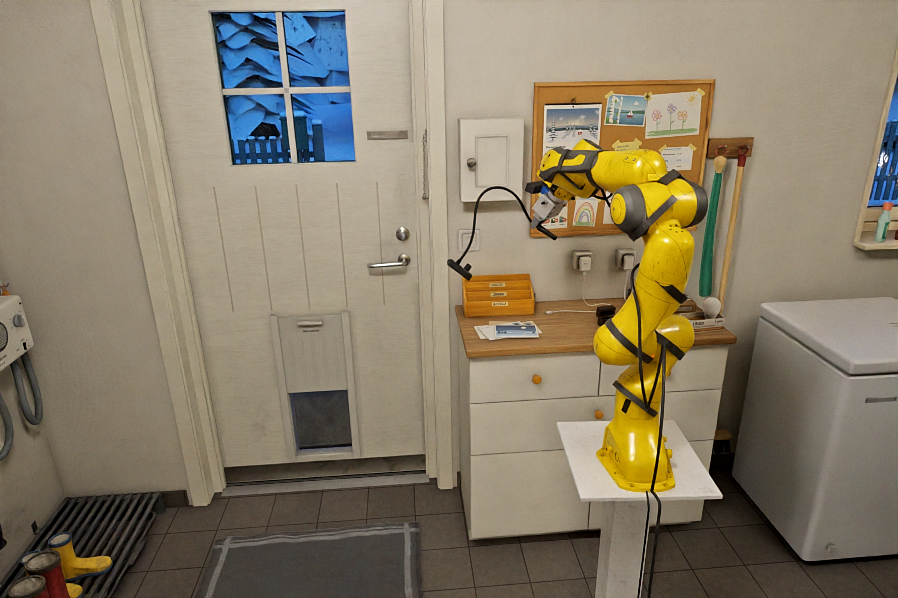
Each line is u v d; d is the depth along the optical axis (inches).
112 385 94.81
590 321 87.98
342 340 99.47
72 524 99.31
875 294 100.78
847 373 77.76
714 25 83.69
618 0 81.52
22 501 90.09
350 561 90.65
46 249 86.60
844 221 95.68
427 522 98.86
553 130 86.04
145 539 96.32
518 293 90.93
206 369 99.98
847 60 86.92
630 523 64.64
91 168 83.28
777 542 93.46
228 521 99.86
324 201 91.96
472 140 83.35
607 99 85.48
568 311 91.70
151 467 100.55
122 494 100.54
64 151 82.22
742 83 86.79
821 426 82.46
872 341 81.53
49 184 83.55
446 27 80.88
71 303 89.67
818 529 85.72
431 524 98.41
